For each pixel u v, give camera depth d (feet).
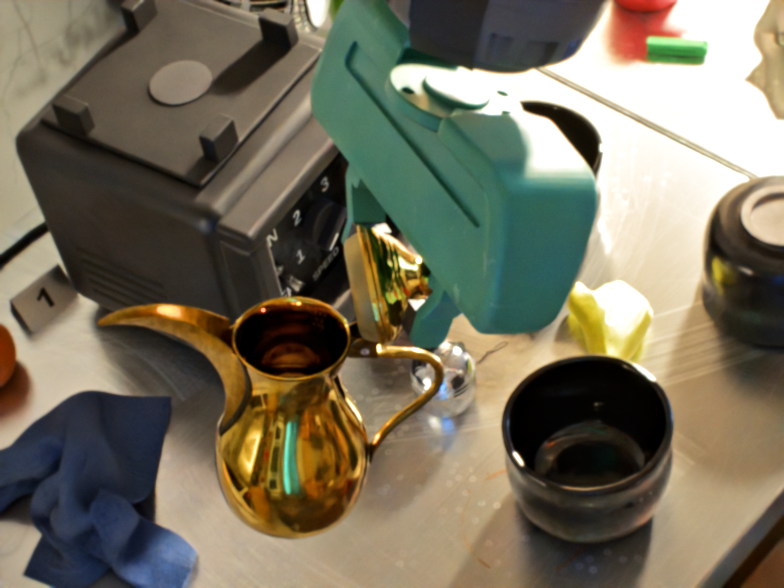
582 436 4.010
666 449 3.671
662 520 3.883
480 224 2.272
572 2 2.176
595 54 4.937
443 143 2.335
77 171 3.961
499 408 4.151
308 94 3.997
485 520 3.946
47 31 5.100
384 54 2.472
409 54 2.474
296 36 4.071
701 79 4.812
